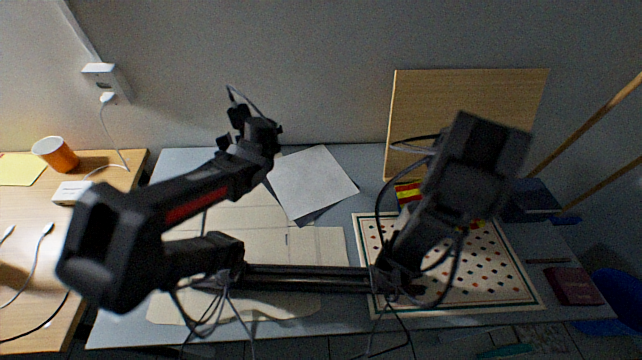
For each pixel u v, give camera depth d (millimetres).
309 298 617
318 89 766
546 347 1249
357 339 1262
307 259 674
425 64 723
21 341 556
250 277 644
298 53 679
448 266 673
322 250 690
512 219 732
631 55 735
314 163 877
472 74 723
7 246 683
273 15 606
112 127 835
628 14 647
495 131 325
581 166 1139
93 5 571
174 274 361
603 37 690
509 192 294
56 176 825
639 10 641
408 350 1239
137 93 745
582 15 643
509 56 718
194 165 864
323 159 889
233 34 634
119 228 260
